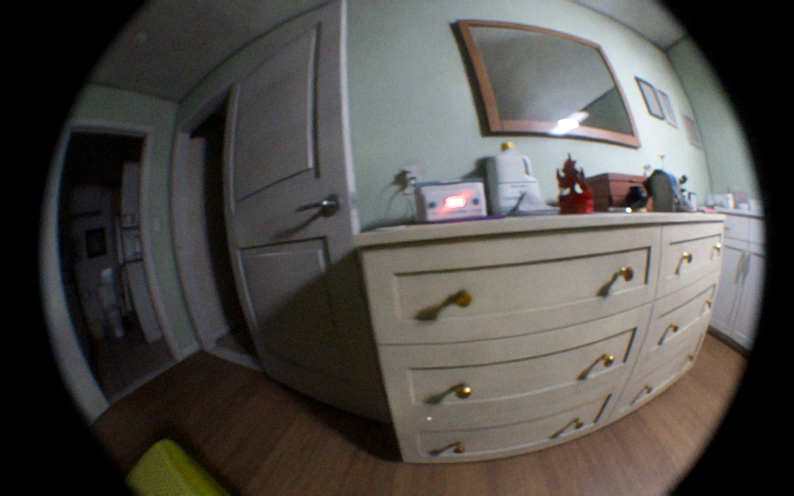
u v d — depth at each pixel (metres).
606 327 0.333
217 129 1.554
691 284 0.246
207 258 1.573
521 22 0.561
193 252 1.407
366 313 0.678
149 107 0.640
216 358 1.211
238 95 0.805
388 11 0.660
